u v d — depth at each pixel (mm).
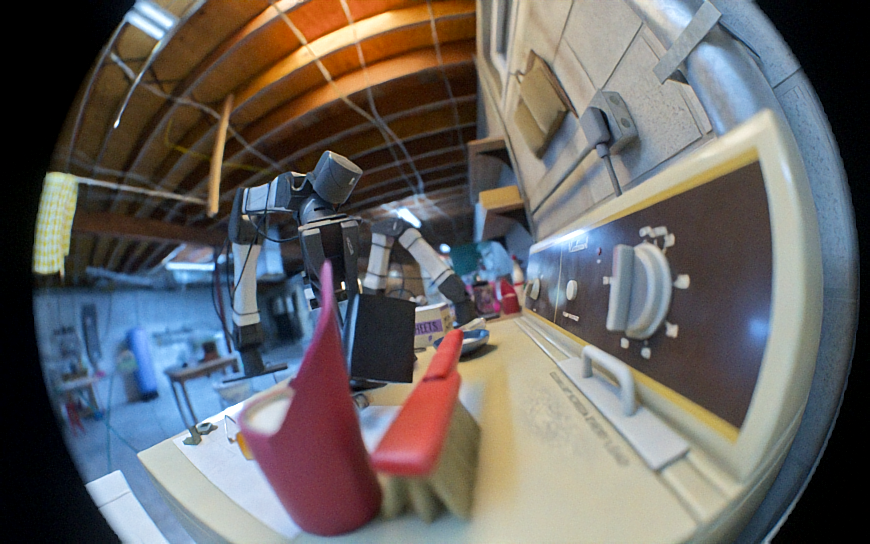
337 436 109
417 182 3374
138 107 483
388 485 109
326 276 140
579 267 334
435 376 190
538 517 93
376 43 1171
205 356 1934
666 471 82
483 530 94
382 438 118
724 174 80
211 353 1981
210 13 352
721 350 83
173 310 3803
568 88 493
